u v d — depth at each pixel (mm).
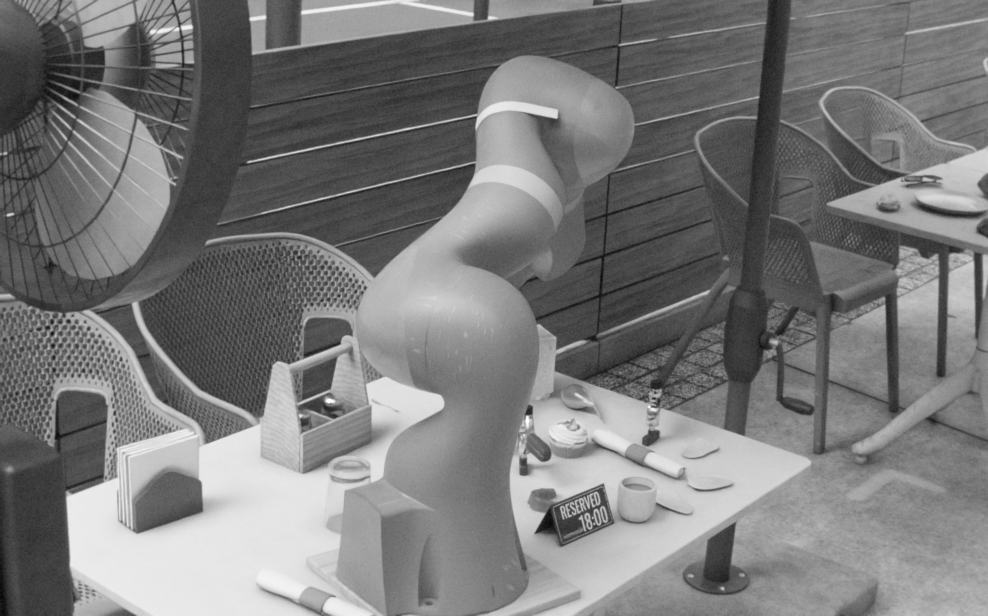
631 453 2561
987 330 4162
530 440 2467
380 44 3738
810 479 4182
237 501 2366
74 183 1467
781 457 2615
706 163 4326
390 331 1982
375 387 2821
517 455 2576
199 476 2440
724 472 2549
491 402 1978
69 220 1475
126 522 2263
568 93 2203
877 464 4291
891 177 4835
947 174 4436
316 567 2164
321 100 3638
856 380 4890
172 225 1350
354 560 2077
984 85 6698
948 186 4300
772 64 3055
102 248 1457
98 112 1448
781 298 4341
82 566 2147
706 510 2415
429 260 2020
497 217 2073
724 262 4511
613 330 4895
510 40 4108
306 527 2299
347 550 2088
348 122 3727
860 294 4324
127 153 1347
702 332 5230
